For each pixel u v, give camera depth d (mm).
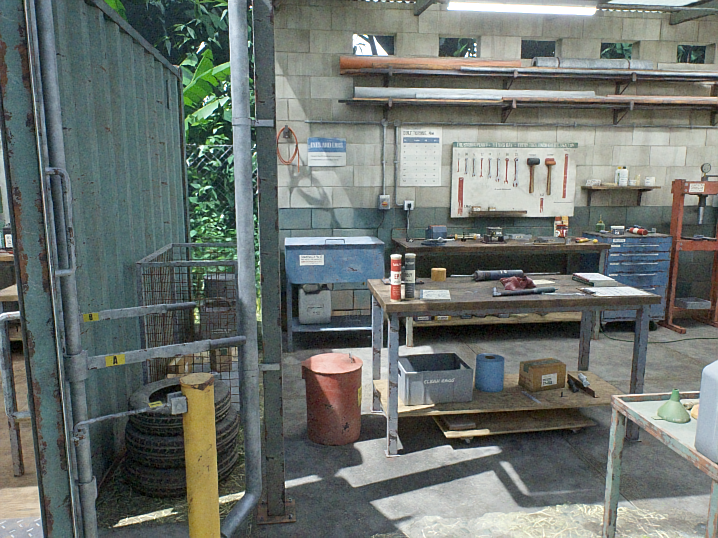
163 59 4158
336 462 2916
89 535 1409
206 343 1501
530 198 5407
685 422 1596
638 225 5641
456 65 4956
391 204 5288
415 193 5301
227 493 2641
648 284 5226
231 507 2530
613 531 1792
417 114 5173
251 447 2288
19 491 2639
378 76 5070
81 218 2573
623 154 5486
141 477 2593
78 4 2505
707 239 5329
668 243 5180
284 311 5337
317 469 2847
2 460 2925
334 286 5352
